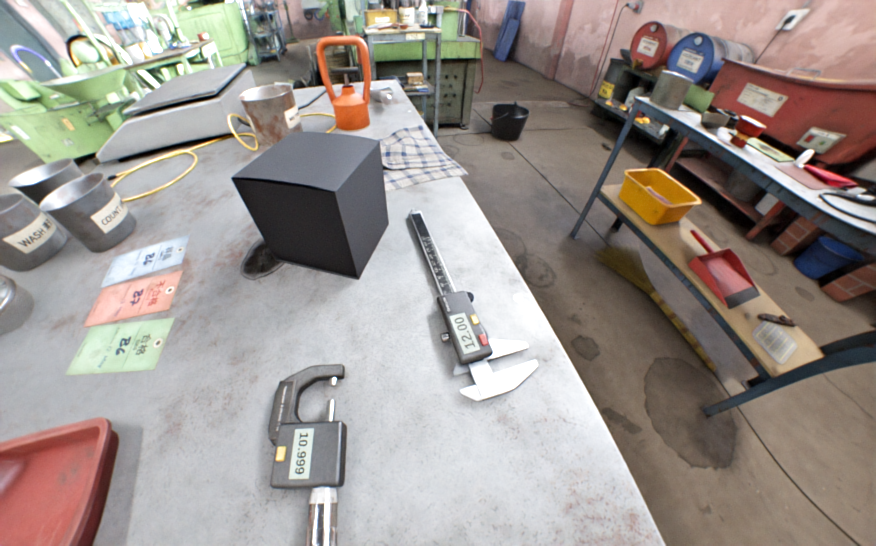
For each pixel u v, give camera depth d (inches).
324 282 10.88
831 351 26.40
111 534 5.23
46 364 7.94
